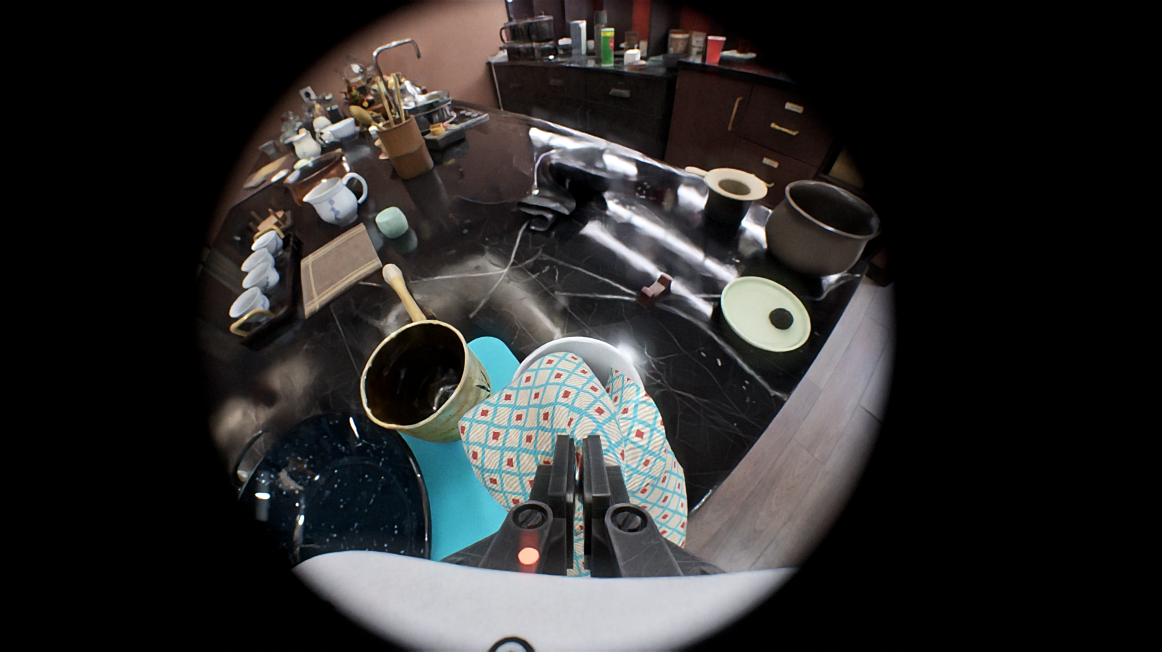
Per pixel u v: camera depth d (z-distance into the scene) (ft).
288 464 0.658
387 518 0.639
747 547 2.329
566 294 1.005
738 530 2.436
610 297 0.971
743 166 3.564
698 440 0.669
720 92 3.166
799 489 2.520
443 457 0.728
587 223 1.229
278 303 1.219
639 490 0.429
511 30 5.614
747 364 0.761
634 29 4.675
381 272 1.241
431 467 0.715
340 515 0.651
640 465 0.417
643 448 0.419
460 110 2.650
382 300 1.128
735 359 0.776
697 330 0.850
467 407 0.575
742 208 1.039
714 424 0.684
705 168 4.096
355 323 1.074
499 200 1.448
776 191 3.372
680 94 3.635
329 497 0.678
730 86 3.013
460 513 0.641
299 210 1.920
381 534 0.617
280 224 1.745
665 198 1.277
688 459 0.647
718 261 1.004
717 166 3.905
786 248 0.824
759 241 1.040
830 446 2.684
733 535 2.420
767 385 0.716
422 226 1.414
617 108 4.533
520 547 0.175
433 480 0.694
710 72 3.113
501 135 2.057
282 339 1.091
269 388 0.944
